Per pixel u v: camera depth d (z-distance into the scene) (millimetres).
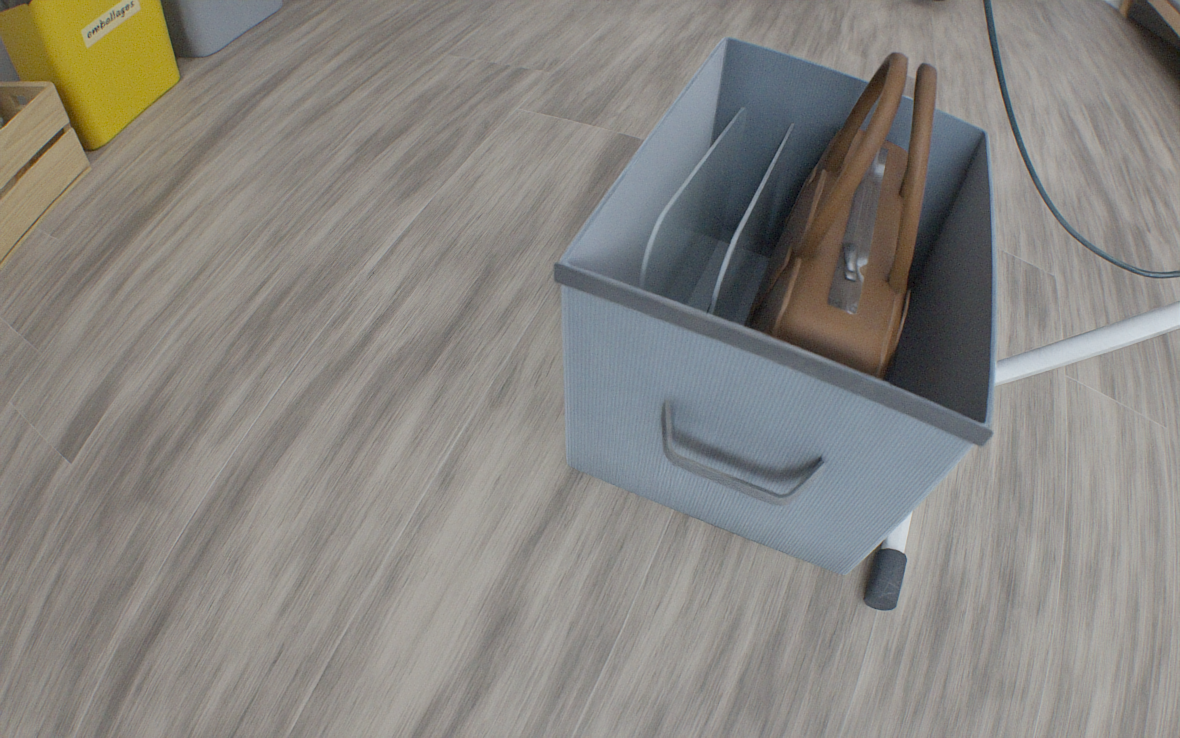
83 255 728
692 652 483
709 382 393
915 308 616
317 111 883
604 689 467
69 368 620
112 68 818
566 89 898
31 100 729
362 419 592
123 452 562
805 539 491
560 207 750
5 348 637
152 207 776
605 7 1074
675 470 493
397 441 580
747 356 360
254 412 593
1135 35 1576
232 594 493
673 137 494
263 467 561
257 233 733
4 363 623
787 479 437
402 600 501
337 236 725
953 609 494
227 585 497
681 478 499
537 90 896
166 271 702
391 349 636
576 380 455
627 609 502
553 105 873
